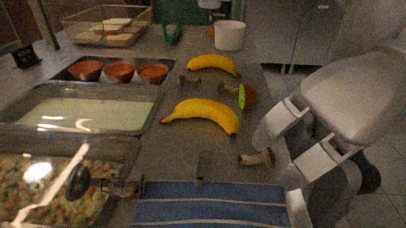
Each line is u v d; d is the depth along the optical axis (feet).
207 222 0.891
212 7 7.553
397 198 4.283
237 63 2.245
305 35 7.717
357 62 0.698
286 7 7.255
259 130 0.896
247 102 1.472
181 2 9.189
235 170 1.123
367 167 1.952
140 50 2.484
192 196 0.990
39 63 2.135
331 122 0.680
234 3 7.118
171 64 2.339
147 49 2.515
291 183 0.820
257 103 1.641
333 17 7.338
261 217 0.897
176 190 1.014
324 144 0.720
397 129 6.035
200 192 1.009
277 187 1.040
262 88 1.830
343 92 0.685
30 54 2.125
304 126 2.539
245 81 1.926
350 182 1.900
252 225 0.874
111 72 2.069
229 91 1.714
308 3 7.149
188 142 1.284
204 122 1.441
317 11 7.265
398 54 0.652
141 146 1.248
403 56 0.642
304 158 0.741
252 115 1.516
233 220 0.894
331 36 7.683
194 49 2.550
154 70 2.130
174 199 0.976
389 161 5.068
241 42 2.530
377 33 1.515
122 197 0.985
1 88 1.734
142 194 0.994
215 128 1.393
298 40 7.828
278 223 0.897
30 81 1.838
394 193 4.374
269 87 7.826
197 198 0.980
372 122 0.636
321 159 0.708
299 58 8.194
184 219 0.897
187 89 1.789
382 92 0.646
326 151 0.710
